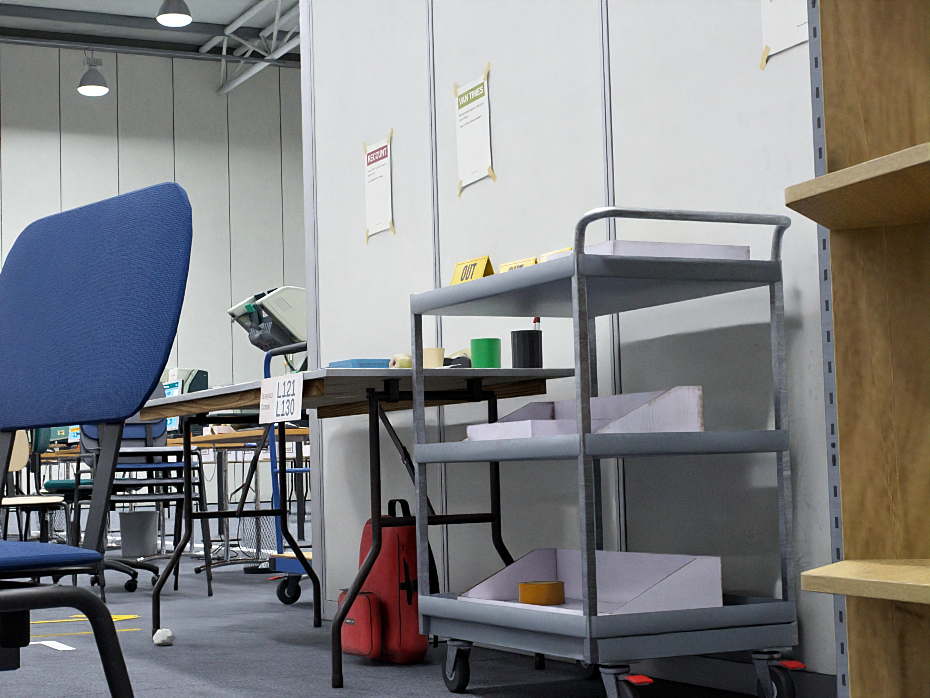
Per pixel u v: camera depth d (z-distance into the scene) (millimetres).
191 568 9599
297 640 5228
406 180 5352
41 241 1718
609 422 3671
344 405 5525
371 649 4435
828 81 1760
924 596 1363
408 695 3863
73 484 7780
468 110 4947
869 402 1725
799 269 3554
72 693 4081
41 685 4261
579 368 3263
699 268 3399
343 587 5805
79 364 1581
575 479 4389
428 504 4251
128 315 1531
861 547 1721
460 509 4994
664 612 3300
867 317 1731
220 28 31614
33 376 1650
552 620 3349
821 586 1506
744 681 3717
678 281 3410
